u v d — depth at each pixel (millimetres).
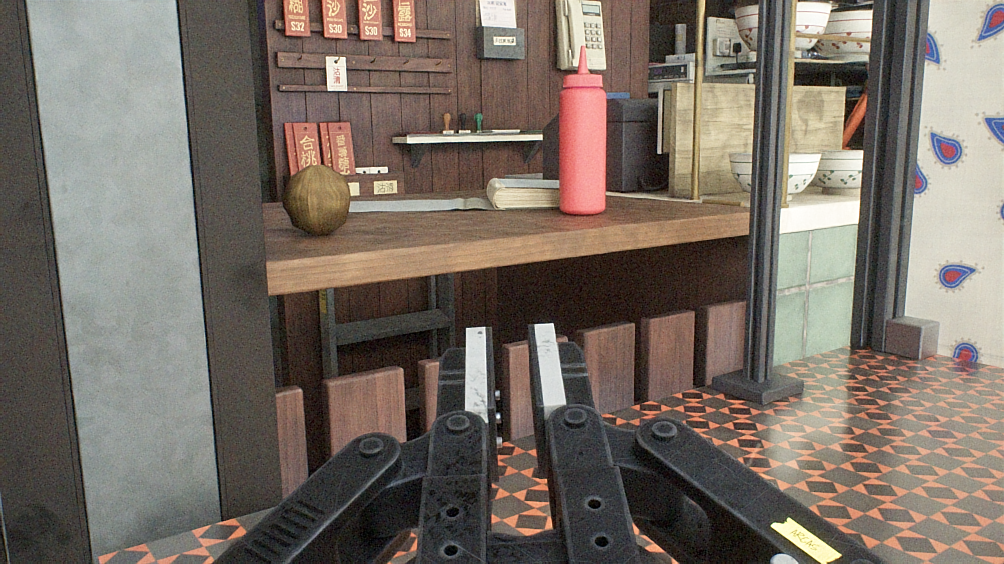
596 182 902
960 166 848
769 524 153
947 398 748
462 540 146
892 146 862
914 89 861
